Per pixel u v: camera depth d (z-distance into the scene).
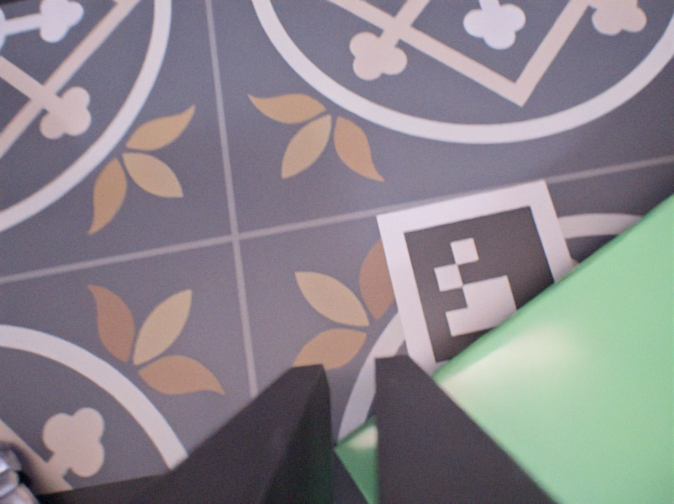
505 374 0.092
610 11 0.152
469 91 0.148
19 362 0.136
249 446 0.055
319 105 0.150
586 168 0.139
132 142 0.152
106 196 0.147
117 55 0.160
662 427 0.088
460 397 0.091
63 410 0.132
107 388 0.133
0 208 0.149
